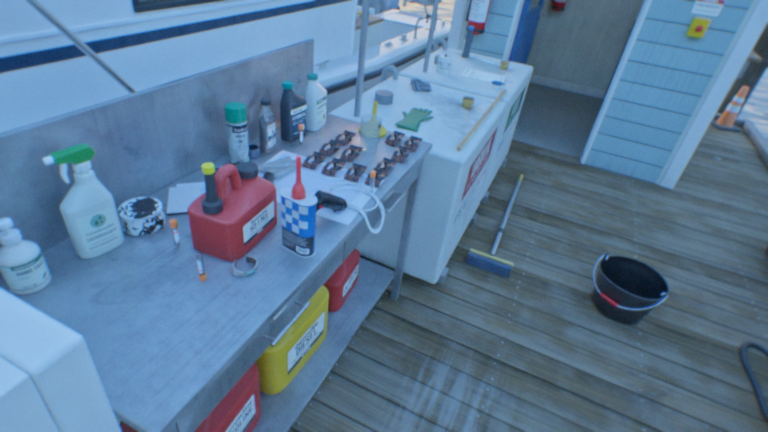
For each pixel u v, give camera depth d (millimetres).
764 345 2288
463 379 1926
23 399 418
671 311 2426
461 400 1842
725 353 2214
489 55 3800
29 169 984
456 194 2000
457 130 2166
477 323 2204
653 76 3361
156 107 1233
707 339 2280
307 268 1117
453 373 1946
